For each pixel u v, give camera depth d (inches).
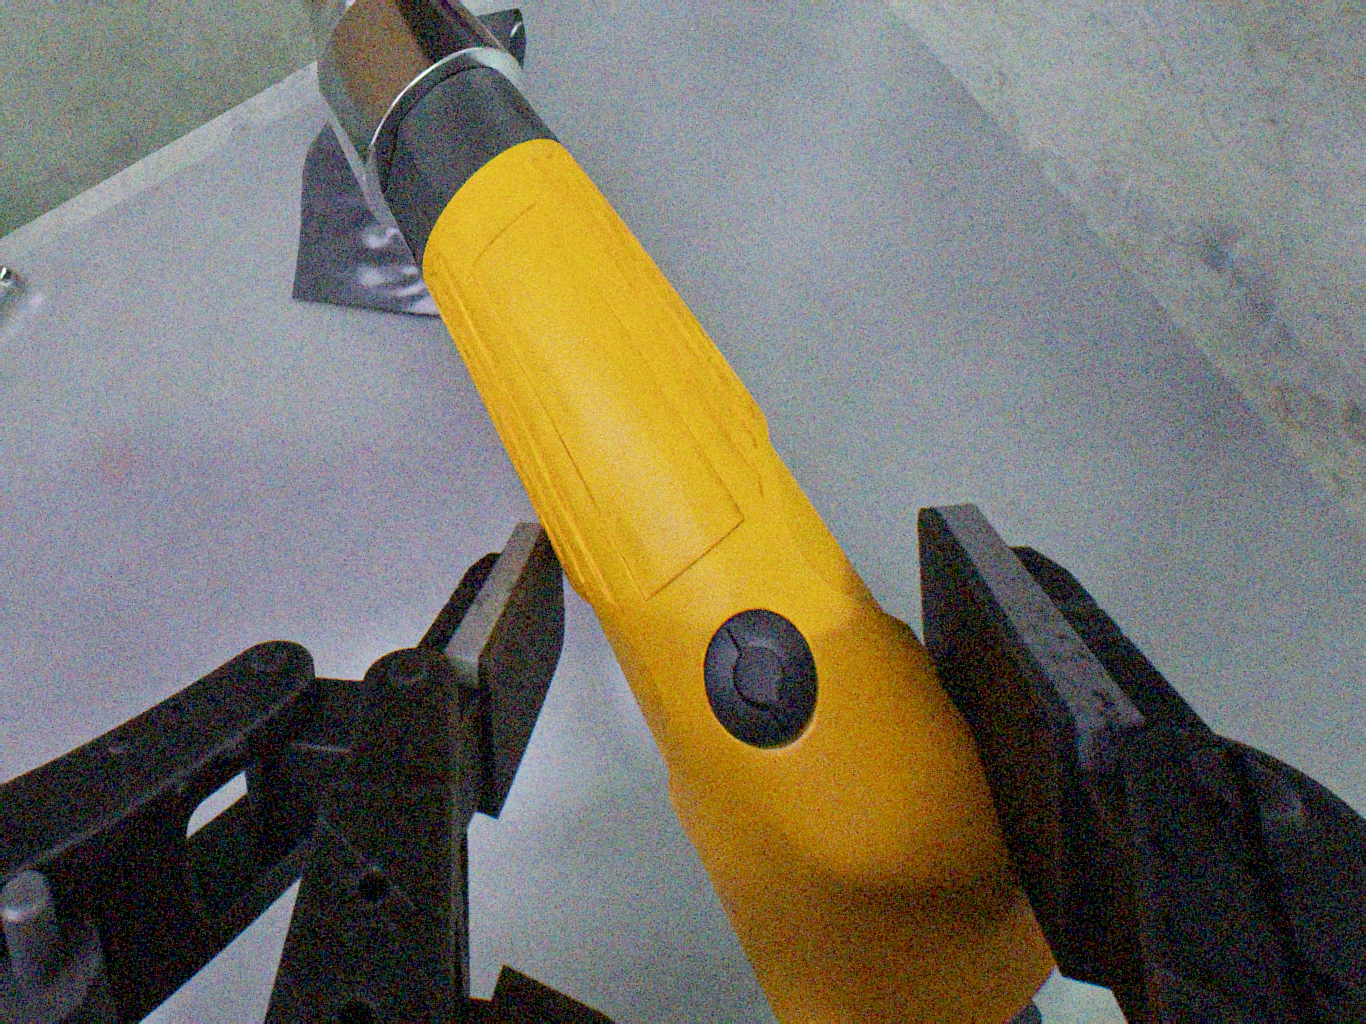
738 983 2.19
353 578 6.61
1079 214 3.15
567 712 4.29
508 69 5.02
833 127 5.69
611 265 3.30
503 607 2.53
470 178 4.15
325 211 10.05
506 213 3.82
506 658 2.32
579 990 2.71
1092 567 2.07
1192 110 2.62
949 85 4.73
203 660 6.93
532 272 3.51
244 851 1.99
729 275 5.80
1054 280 3.12
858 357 4.28
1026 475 2.69
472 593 2.95
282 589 7.05
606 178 7.75
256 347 10.12
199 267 12.39
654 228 6.84
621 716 3.98
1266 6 2.31
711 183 6.58
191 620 7.44
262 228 11.92
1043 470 2.60
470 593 2.95
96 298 14.01
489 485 6.35
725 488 2.20
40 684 7.94
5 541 10.60
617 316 3.03
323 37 6.50
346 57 5.56
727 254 5.95
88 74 28.02
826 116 5.82
